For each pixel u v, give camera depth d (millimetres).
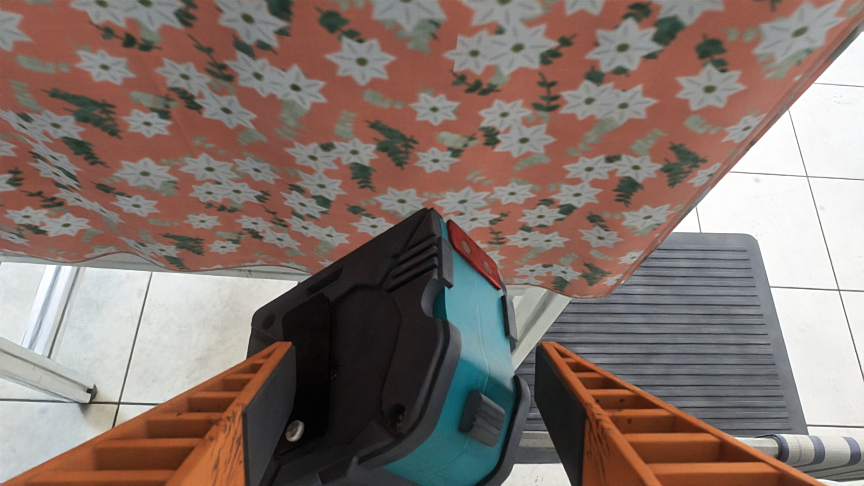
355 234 384
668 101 262
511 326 177
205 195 366
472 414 141
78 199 383
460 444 143
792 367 1374
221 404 118
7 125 310
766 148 1638
